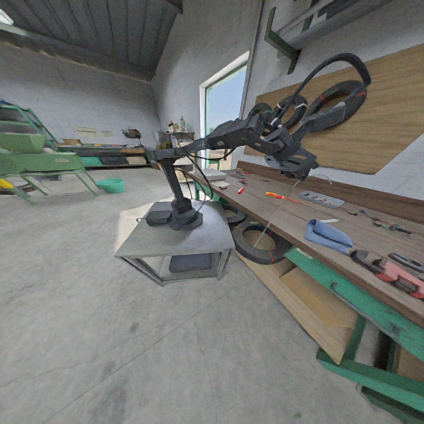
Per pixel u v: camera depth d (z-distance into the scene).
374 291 0.291
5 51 2.169
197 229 0.575
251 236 1.191
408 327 0.291
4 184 1.449
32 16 1.619
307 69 0.710
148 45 1.998
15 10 1.566
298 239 0.418
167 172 0.450
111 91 3.044
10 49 2.179
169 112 2.898
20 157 1.464
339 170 0.751
